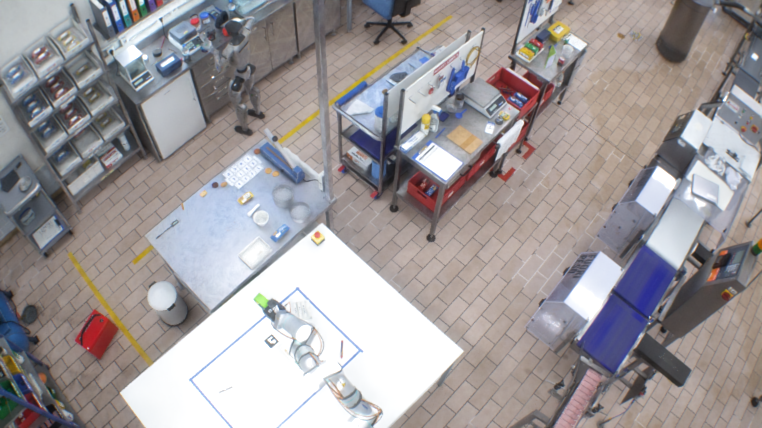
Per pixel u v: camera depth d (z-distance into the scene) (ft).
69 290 14.490
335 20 19.503
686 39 19.601
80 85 13.172
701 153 13.588
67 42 12.468
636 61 20.652
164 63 14.952
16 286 14.374
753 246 10.273
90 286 14.618
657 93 19.756
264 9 16.661
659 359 10.953
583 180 17.332
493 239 16.071
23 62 12.187
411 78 13.330
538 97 16.362
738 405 13.305
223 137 17.618
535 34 16.574
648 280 12.198
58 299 14.305
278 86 18.862
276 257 14.447
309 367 8.953
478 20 21.214
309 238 12.618
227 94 17.504
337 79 19.121
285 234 12.718
